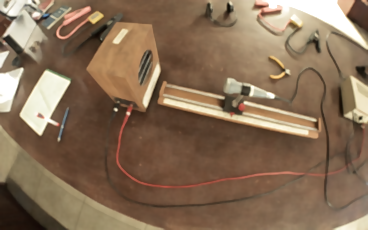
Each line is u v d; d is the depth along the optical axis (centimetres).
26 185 122.6
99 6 90.1
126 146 48.9
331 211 21.1
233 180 39.2
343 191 22.6
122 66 35.3
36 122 56.8
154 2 82.7
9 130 57.5
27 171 130.9
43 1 121.4
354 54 48.0
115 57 36.9
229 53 60.0
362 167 21.9
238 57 58.6
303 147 38.0
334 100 41.5
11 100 65.2
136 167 45.4
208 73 57.1
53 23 91.1
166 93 53.2
